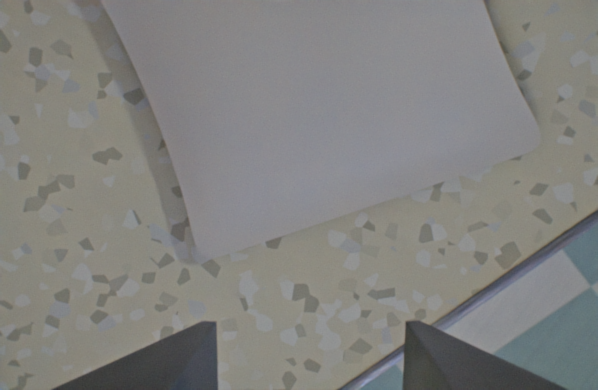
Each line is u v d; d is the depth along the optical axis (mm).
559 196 231
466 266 236
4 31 229
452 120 223
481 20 219
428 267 237
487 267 236
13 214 239
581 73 225
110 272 241
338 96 221
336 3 216
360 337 241
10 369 248
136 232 238
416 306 239
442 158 226
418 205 233
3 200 238
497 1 223
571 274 1172
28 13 228
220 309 241
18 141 235
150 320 243
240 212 231
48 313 244
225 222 232
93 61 230
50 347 246
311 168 226
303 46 218
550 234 233
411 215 234
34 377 248
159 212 237
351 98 221
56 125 234
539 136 224
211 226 232
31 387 248
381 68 219
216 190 229
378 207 234
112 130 233
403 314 239
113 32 228
